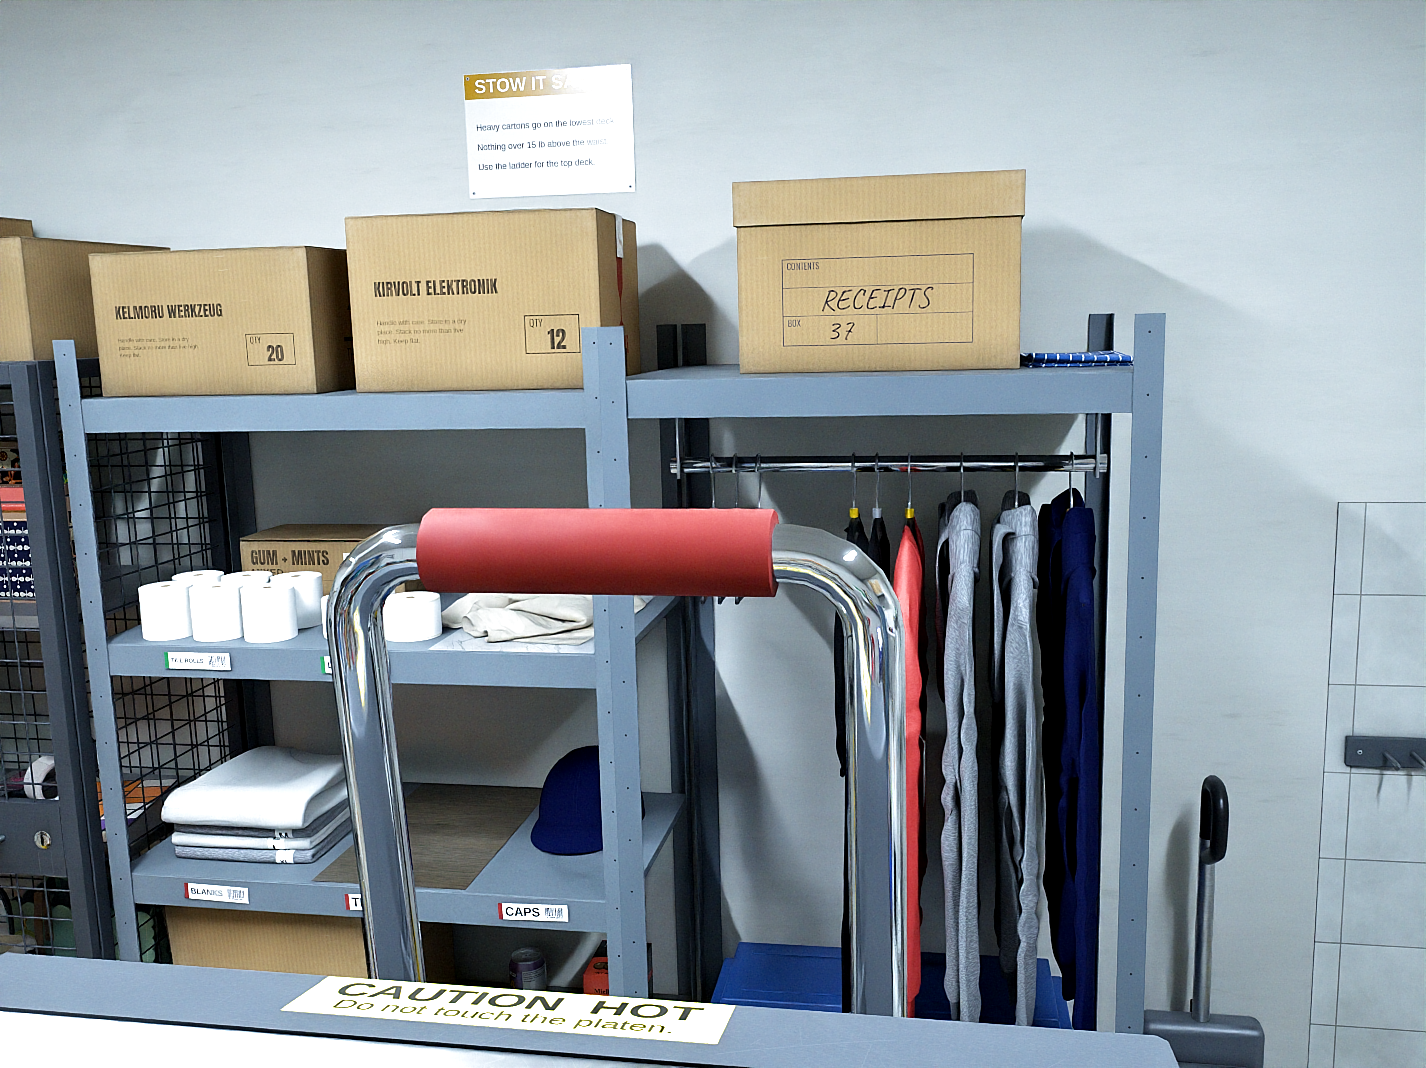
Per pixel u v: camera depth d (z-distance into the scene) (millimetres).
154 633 2019
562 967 2474
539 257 1866
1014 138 2079
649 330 2238
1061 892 1773
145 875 2064
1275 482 2095
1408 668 2101
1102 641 2182
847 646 459
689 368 2054
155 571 2392
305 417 1883
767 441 2234
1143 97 2035
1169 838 2223
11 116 2385
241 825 2068
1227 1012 2256
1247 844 2201
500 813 2283
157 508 2466
